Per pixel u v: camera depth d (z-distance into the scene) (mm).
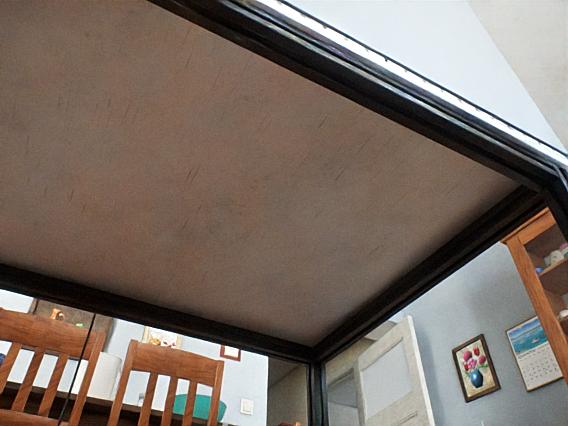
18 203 1007
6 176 947
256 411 2805
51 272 1200
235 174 932
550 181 863
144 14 692
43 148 890
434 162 898
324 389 1403
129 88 788
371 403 3850
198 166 917
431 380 3475
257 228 1054
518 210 923
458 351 3327
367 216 1017
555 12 2424
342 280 1201
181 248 1115
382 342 3903
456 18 1217
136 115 829
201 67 756
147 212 1021
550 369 2680
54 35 719
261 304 1297
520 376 2841
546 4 2394
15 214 1034
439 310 3646
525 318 2944
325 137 858
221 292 1255
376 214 1011
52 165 922
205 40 721
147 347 1638
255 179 941
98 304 1228
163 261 1155
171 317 1319
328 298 1267
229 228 1056
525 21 2462
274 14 689
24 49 738
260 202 991
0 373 1385
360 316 1298
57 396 1588
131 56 744
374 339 4131
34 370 1429
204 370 1686
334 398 5960
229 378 2852
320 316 1339
